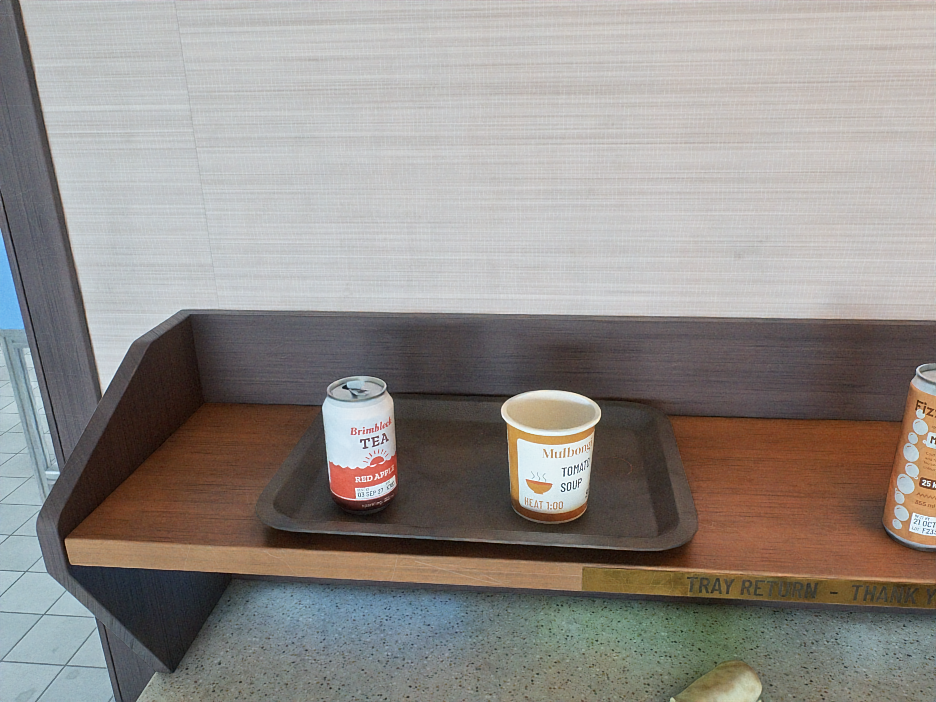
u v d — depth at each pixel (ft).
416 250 2.961
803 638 3.123
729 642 3.109
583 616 3.270
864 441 2.784
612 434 2.849
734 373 2.934
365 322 3.014
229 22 2.728
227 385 3.180
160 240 3.055
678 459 2.536
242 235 3.012
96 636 7.479
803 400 2.945
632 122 2.710
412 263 2.982
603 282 2.931
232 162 2.910
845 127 2.644
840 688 2.871
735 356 2.909
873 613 3.256
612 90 2.679
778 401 2.956
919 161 2.660
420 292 3.021
